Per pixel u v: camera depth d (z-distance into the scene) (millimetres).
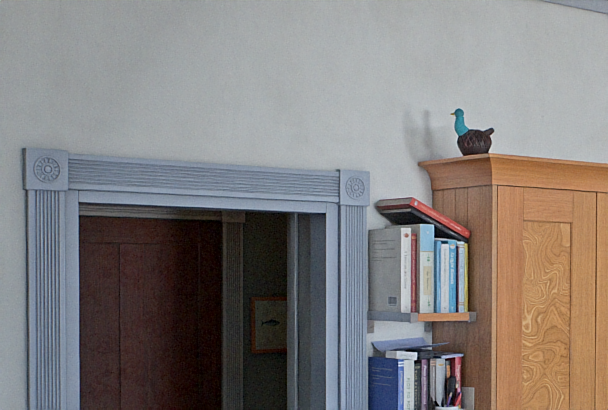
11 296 3262
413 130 4072
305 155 3815
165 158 3524
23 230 3276
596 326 4167
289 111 3775
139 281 5222
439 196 4094
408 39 4048
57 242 3318
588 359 4148
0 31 3221
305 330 4027
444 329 4084
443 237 3977
